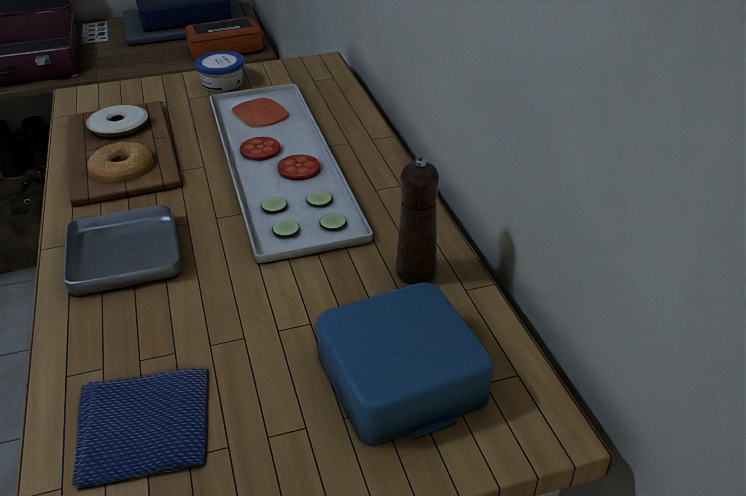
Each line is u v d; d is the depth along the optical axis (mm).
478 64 944
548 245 851
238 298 944
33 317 921
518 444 757
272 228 1051
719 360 596
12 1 2563
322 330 808
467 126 1020
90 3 2779
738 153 532
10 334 2174
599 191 722
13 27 2558
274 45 2622
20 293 2322
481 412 791
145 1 2606
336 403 804
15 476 1781
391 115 1368
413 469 735
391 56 1299
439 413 769
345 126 1307
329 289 956
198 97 1408
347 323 814
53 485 726
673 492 697
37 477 734
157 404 795
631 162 661
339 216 1072
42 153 2597
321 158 1214
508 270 977
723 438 610
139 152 1176
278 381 831
